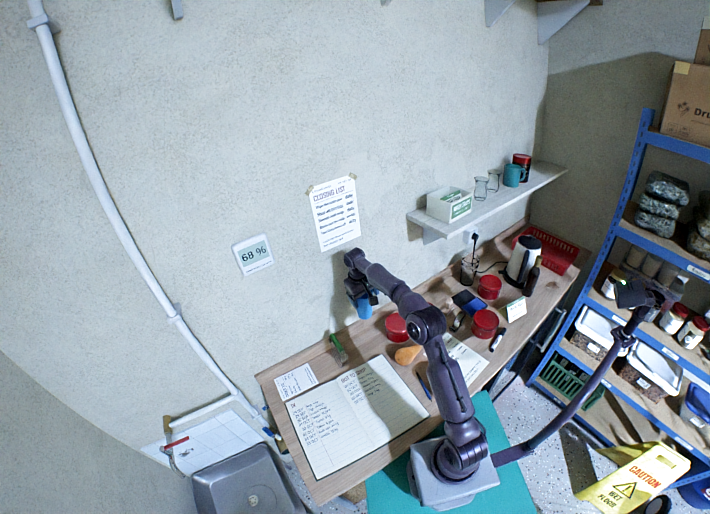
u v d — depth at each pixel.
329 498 0.588
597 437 1.102
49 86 0.274
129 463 0.672
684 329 0.625
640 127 0.560
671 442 0.783
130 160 0.438
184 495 0.858
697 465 0.579
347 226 0.825
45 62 0.249
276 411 0.834
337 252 0.853
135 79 0.370
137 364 0.636
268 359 0.909
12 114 0.249
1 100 0.225
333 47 0.544
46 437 0.395
